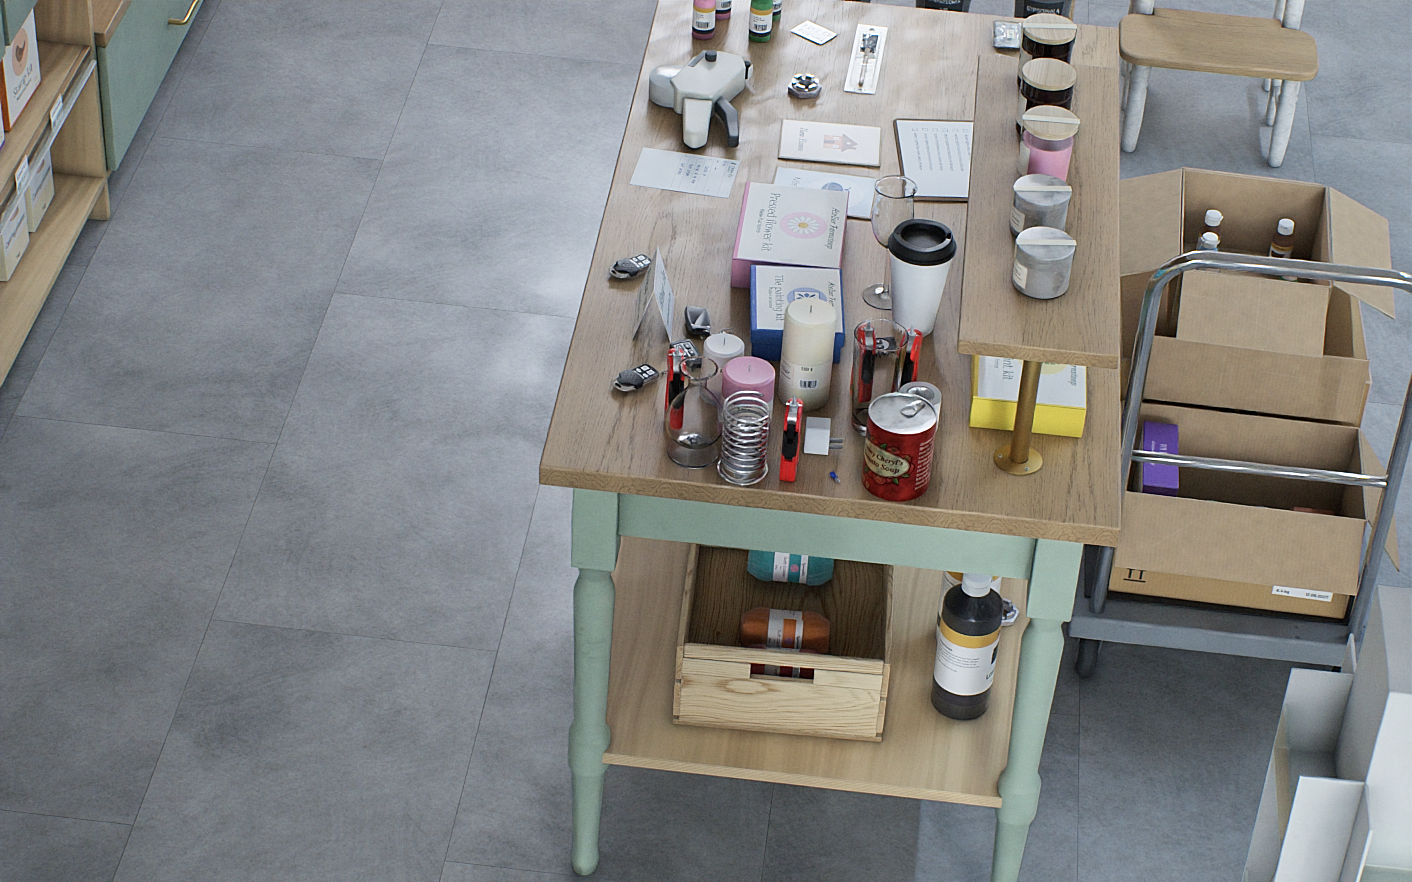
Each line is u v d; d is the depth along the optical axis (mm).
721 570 4408
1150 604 4553
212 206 5587
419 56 6077
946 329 4017
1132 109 5866
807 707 4110
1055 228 3753
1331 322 4736
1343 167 5935
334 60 6044
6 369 4988
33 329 5239
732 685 4094
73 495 4874
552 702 4540
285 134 5806
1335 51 6313
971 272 3704
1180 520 4436
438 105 5926
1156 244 4634
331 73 6002
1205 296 4549
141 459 4961
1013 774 4039
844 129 4413
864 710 4106
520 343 5289
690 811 4368
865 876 4282
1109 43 4674
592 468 3727
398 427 5072
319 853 4256
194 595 4691
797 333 3776
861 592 4386
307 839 4277
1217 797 4456
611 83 6034
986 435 3830
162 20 5700
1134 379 4239
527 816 4340
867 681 4072
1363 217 4760
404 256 5489
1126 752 4524
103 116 5412
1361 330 4722
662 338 3962
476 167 5750
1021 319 3628
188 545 4789
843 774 4086
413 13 6217
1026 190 3746
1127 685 4647
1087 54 4642
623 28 6217
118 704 4481
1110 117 4027
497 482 4966
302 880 4212
